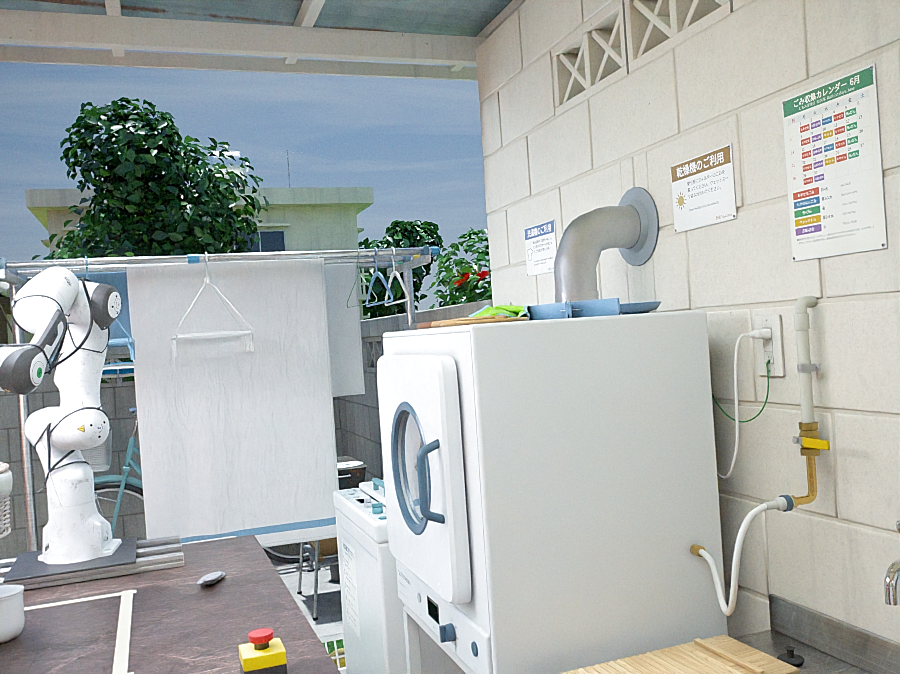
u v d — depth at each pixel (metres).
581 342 1.618
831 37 1.469
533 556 1.575
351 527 2.525
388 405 1.976
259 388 3.329
